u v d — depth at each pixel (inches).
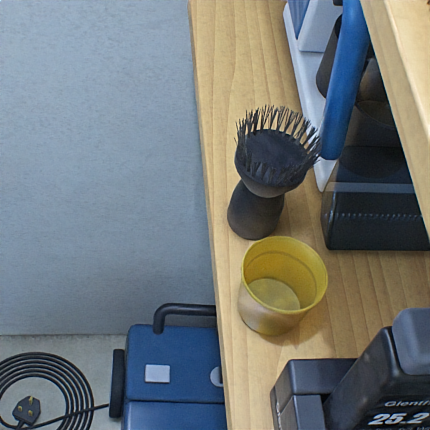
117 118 40.43
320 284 24.17
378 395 16.01
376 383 15.99
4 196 45.44
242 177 22.16
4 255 51.03
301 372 19.62
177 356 53.54
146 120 40.76
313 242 25.07
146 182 45.46
